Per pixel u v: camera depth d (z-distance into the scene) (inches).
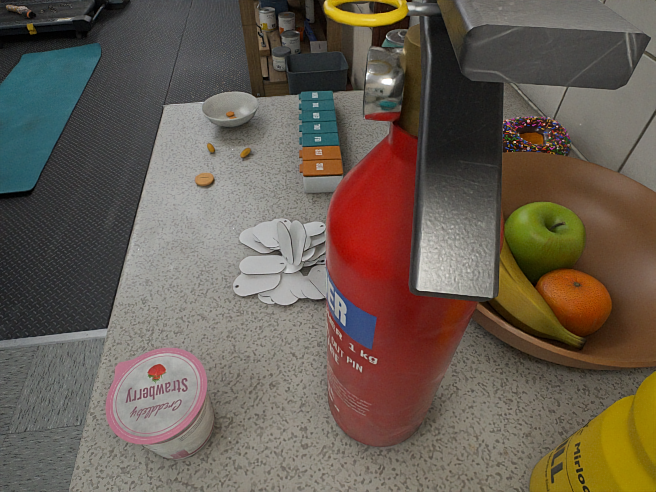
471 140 3.87
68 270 63.82
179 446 11.34
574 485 9.32
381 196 6.26
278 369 14.36
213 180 21.44
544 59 1.98
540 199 17.74
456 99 3.96
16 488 43.17
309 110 24.10
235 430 12.96
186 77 108.62
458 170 3.82
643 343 12.98
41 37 130.00
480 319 12.60
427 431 12.89
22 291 61.09
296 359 14.61
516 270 14.59
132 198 75.37
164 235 18.85
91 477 12.04
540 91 25.67
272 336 15.25
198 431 11.61
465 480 11.93
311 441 12.72
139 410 10.76
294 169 22.13
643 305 14.40
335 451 12.52
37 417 48.35
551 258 14.62
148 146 86.79
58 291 61.06
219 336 15.27
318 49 87.01
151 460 12.36
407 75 5.31
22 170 80.94
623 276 15.57
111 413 10.71
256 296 16.49
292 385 13.96
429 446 12.59
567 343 13.37
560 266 14.87
